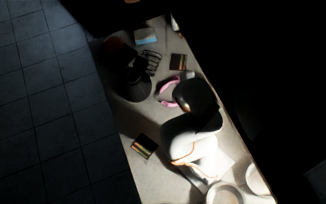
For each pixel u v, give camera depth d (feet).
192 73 3.574
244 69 2.385
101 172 7.049
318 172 2.090
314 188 2.234
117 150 7.261
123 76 4.153
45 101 8.079
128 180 6.905
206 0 2.930
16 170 7.267
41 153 7.406
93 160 7.201
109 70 4.802
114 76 4.741
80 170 7.118
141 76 4.125
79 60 8.611
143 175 3.977
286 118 2.175
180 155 3.027
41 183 7.065
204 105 2.519
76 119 7.748
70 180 7.032
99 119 7.690
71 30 9.152
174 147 2.569
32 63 8.700
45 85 8.315
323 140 2.477
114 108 4.477
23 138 7.635
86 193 6.861
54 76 8.428
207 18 3.170
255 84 2.300
